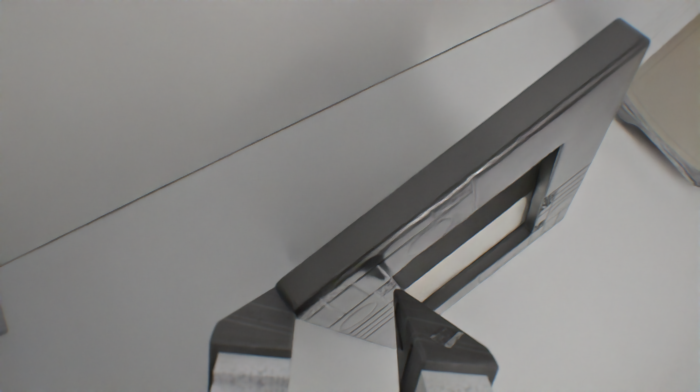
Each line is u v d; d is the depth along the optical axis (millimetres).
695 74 299
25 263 426
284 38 293
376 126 408
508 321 370
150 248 414
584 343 361
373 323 255
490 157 174
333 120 413
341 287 177
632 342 358
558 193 285
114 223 422
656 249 366
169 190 421
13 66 220
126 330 405
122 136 317
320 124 414
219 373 143
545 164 240
